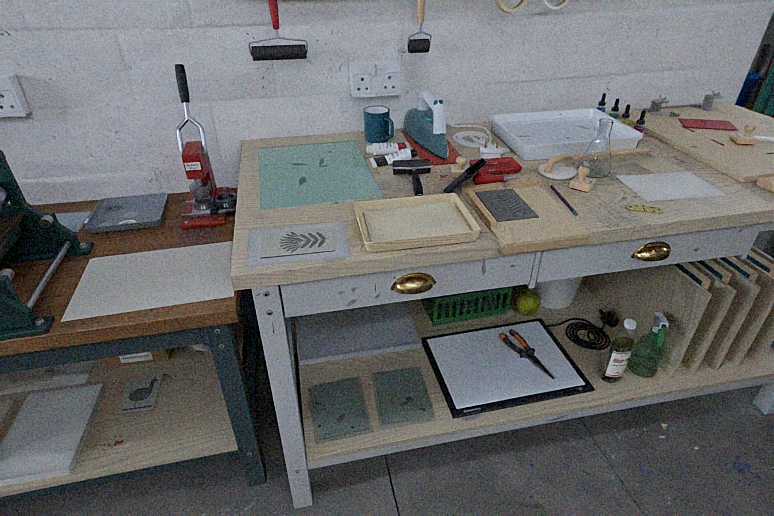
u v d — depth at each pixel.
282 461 1.598
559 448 1.636
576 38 1.621
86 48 1.350
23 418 1.477
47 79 1.370
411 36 1.443
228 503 1.485
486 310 1.830
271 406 1.780
